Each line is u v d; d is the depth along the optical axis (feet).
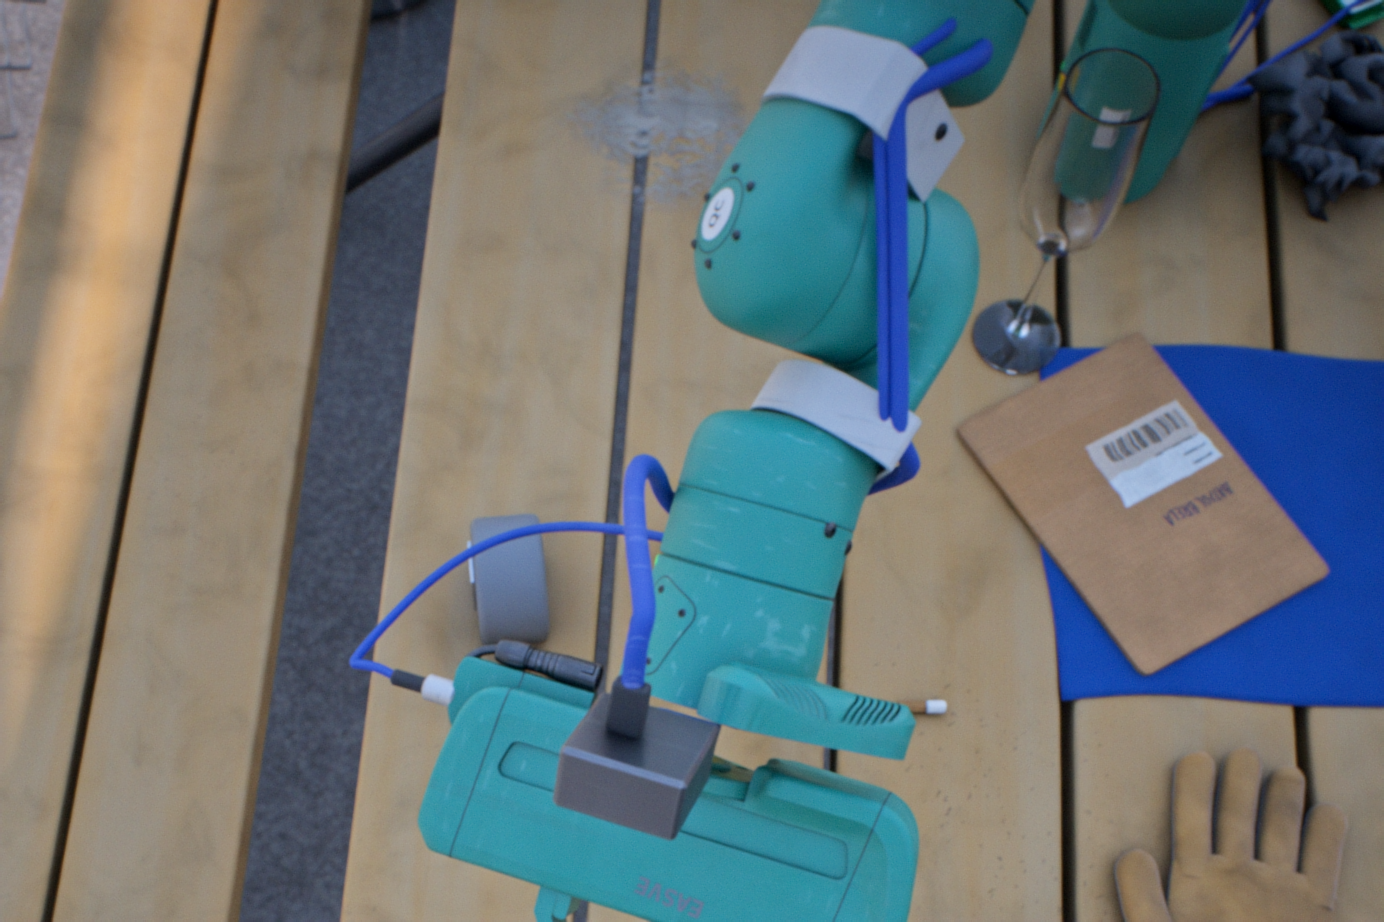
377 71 6.820
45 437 4.565
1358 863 3.197
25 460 4.543
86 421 4.582
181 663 4.367
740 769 2.127
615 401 3.497
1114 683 3.300
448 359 3.510
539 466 3.435
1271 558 3.376
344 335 6.435
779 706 1.830
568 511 3.404
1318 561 3.375
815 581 1.957
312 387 4.701
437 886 3.157
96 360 4.642
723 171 1.893
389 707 3.267
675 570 1.971
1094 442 3.450
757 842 2.050
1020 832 3.207
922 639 3.328
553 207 3.630
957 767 3.246
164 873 4.191
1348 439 3.478
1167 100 3.357
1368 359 3.542
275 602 4.433
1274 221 3.672
